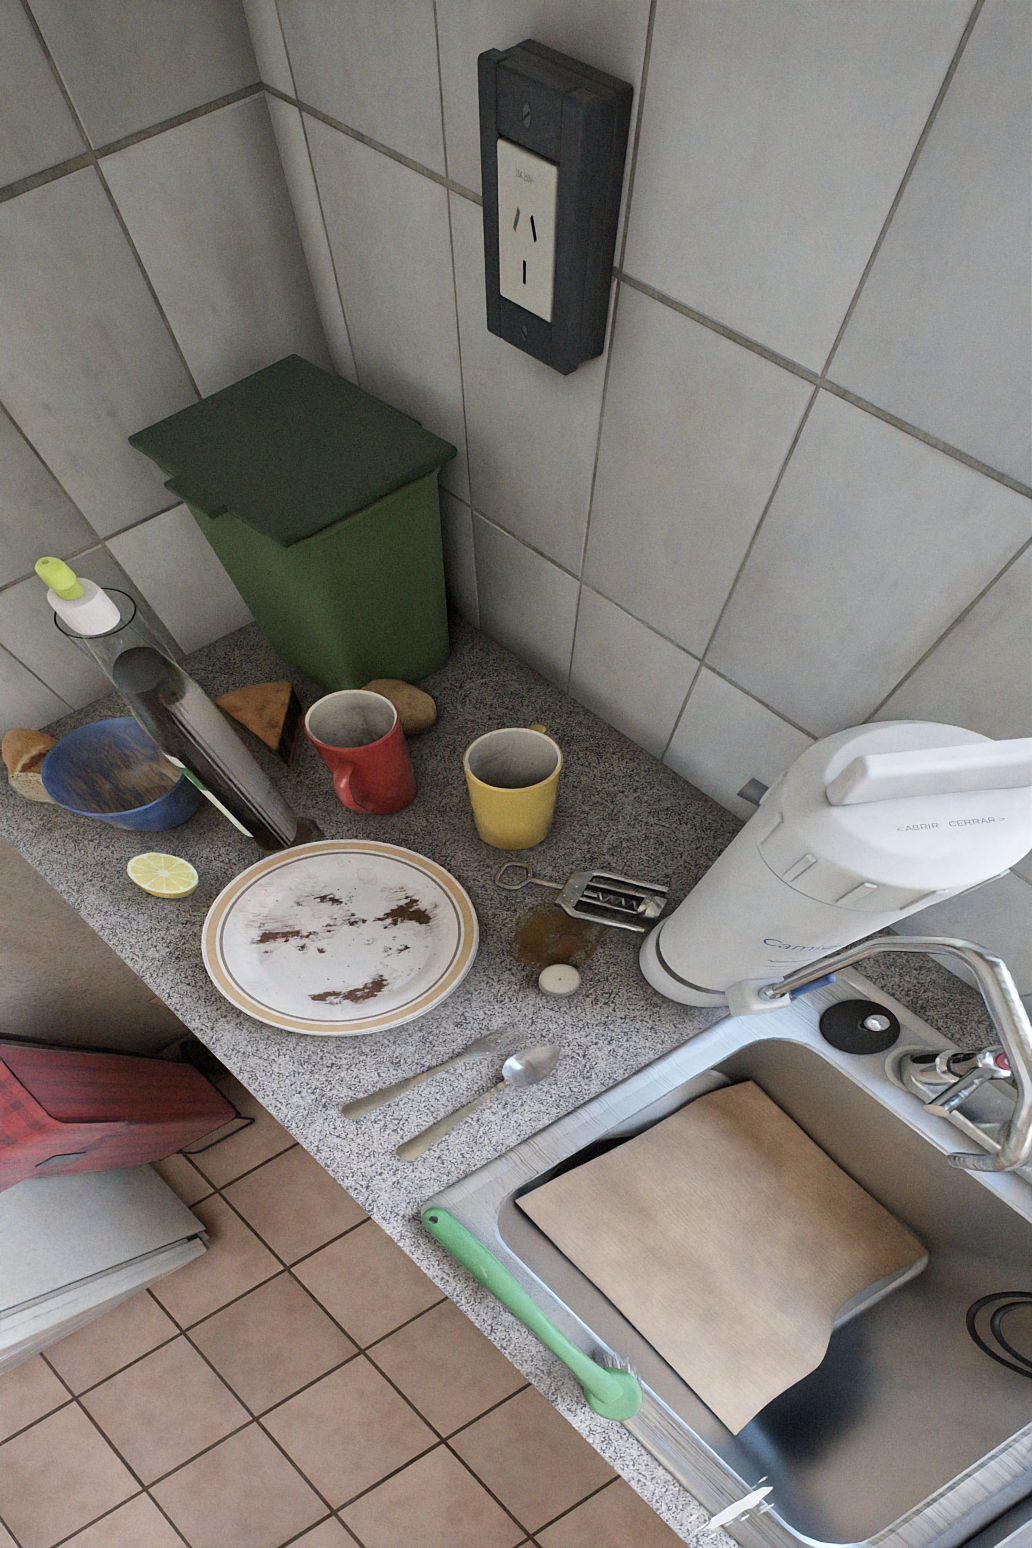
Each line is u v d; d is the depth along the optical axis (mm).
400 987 435
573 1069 434
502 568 448
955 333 200
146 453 367
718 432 274
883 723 216
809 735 368
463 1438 1169
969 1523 361
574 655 467
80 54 267
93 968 893
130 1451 1189
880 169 185
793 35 177
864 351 219
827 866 210
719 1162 544
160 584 476
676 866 469
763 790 335
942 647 276
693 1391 470
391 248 317
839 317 217
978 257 185
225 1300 1249
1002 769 187
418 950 445
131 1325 1245
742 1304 499
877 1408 442
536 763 424
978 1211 438
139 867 445
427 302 326
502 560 441
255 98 301
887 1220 561
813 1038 429
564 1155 418
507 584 458
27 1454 1196
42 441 369
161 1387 1215
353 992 439
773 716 375
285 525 345
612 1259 525
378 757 410
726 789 461
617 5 197
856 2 166
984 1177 402
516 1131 425
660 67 201
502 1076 435
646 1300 510
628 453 311
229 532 388
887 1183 520
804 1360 473
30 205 294
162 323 352
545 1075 427
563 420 323
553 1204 537
